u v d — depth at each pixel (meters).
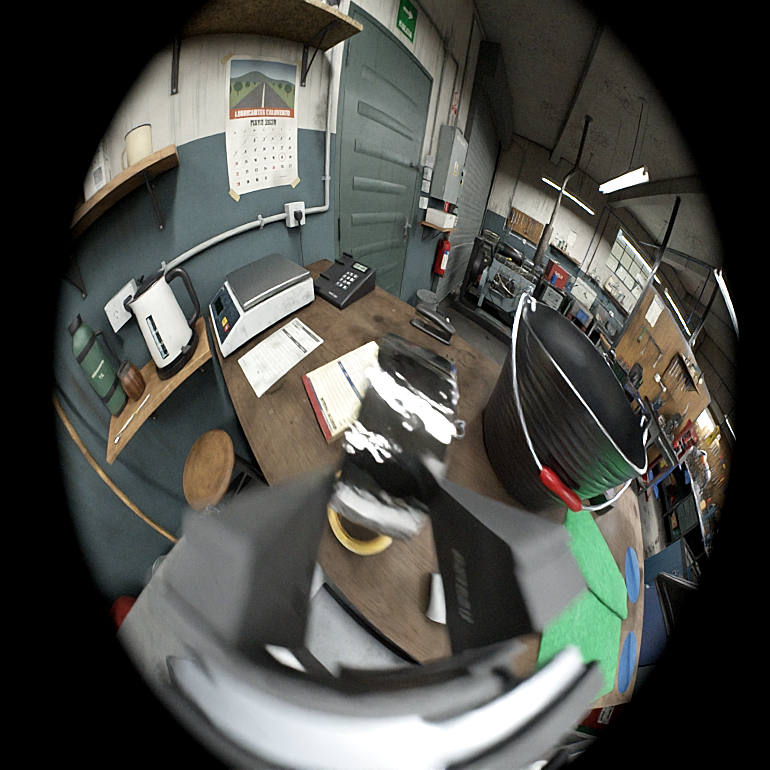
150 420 0.310
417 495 0.089
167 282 0.234
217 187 0.316
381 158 0.830
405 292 1.887
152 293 0.186
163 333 0.239
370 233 1.078
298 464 0.273
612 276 2.193
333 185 0.703
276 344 0.427
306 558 0.058
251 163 0.372
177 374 0.296
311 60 0.253
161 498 0.363
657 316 0.736
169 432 0.404
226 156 0.287
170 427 0.407
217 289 0.474
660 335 0.751
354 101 0.514
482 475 0.312
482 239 2.326
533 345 0.204
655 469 1.307
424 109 0.822
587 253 2.466
